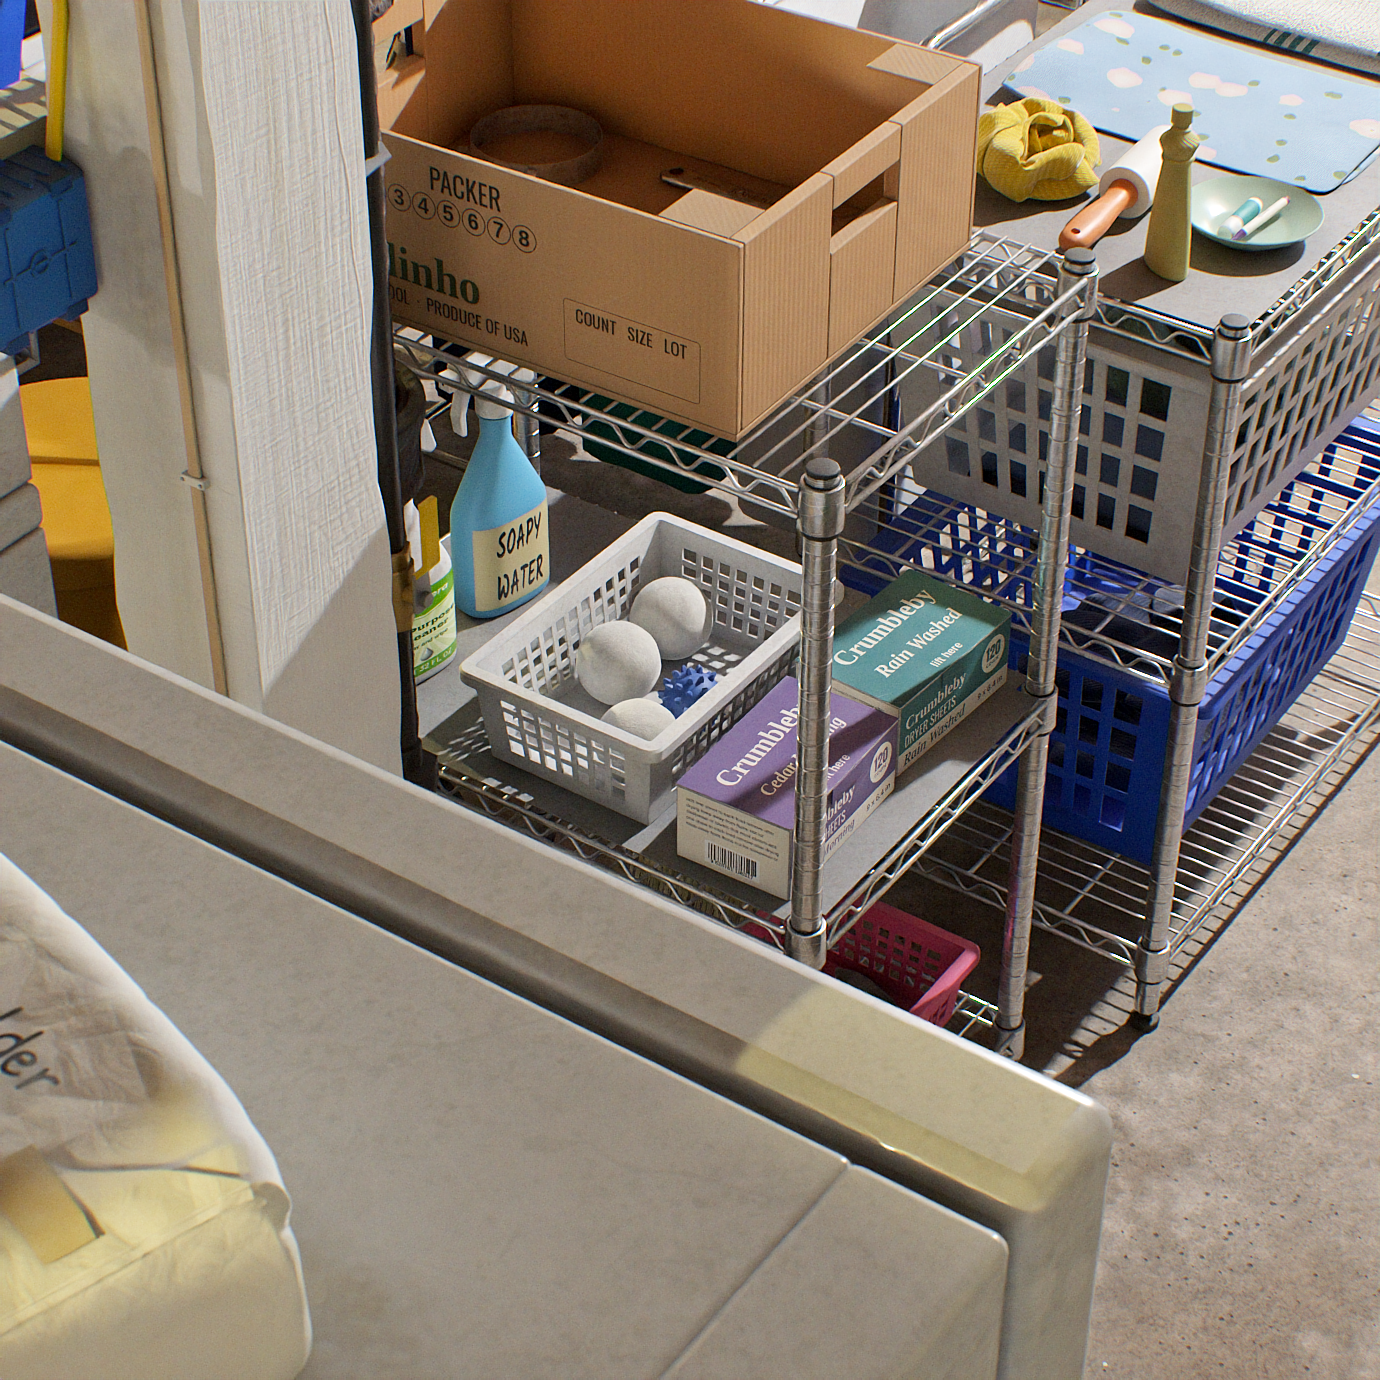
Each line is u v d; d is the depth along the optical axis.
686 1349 0.841
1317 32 3.063
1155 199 2.683
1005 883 3.307
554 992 0.970
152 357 1.915
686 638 2.677
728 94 2.515
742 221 2.154
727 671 2.706
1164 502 2.892
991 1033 2.949
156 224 1.846
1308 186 2.840
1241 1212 2.919
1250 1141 2.995
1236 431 2.847
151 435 1.956
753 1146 0.903
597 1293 0.856
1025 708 2.671
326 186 1.896
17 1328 0.736
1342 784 3.449
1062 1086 0.929
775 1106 0.932
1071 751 3.119
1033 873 2.819
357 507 2.048
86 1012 0.803
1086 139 2.857
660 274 2.178
